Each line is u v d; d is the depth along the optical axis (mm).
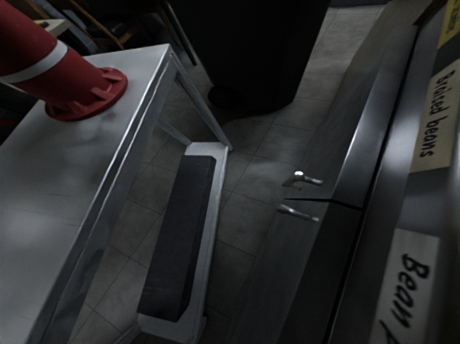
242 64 758
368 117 255
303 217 262
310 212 266
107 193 233
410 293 69
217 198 831
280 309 195
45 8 1231
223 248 847
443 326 57
